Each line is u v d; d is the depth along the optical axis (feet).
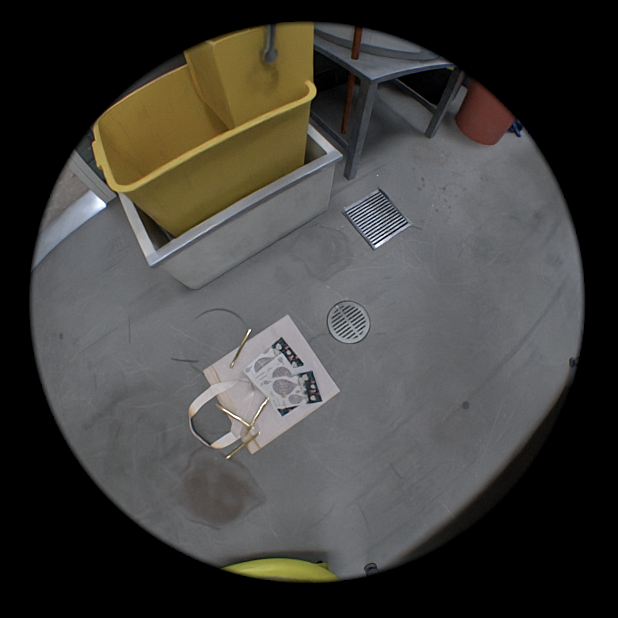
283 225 2.695
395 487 2.198
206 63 1.446
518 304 2.718
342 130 2.687
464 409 2.398
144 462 2.230
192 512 2.106
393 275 2.804
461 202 3.107
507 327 2.640
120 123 1.905
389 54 1.925
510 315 2.680
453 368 2.517
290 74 1.595
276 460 2.271
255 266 2.824
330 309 2.686
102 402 2.382
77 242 2.924
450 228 2.989
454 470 2.230
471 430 2.338
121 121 1.896
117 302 2.695
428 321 2.657
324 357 2.546
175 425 2.344
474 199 3.128
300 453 2.291
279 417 2.364
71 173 3.304
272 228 2.612
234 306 2.691
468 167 3.292
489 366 2.519
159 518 2.068
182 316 2.656
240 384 2.444
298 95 1.794
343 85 3.771
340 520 2.114
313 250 2.885
